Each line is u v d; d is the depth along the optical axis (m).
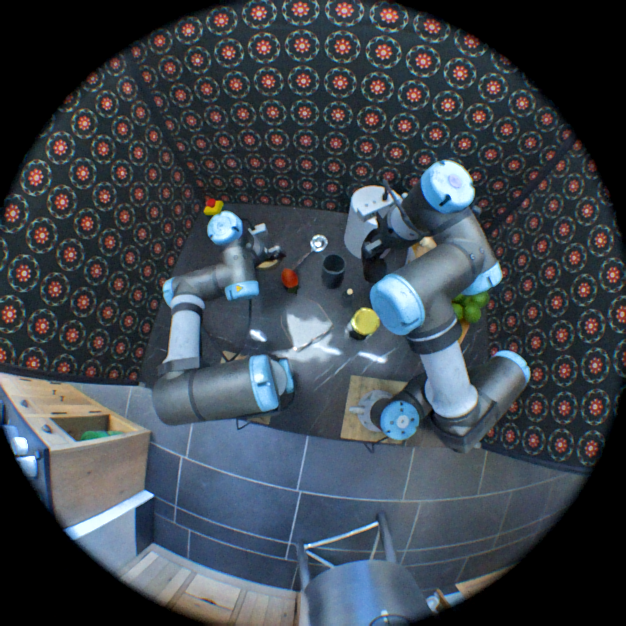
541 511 0.881
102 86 0.237
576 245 0.314
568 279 0.348
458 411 0.218
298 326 0.720
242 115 0.493
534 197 0.451
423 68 0.287
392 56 0.282
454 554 0.902
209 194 0.849
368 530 1.047
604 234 0.218
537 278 0.465
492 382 0.241
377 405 0.519
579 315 0.309
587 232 0.272
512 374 0.235
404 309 0.186
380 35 0.239
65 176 0.278
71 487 0.547
